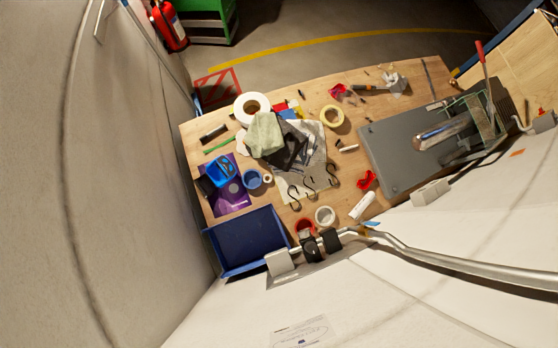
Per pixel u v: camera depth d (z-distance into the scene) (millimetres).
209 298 562
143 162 570
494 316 100
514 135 689
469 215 351
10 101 139
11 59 127
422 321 171
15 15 106
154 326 319
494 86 616
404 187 805
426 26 2210
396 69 977
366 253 488
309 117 912
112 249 316
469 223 320
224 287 639
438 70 992
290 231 821
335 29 2099
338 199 846
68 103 287
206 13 1759
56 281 164
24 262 124
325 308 314
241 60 1992
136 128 581
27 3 124
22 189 154
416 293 233
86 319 180
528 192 230
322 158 871
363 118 914
